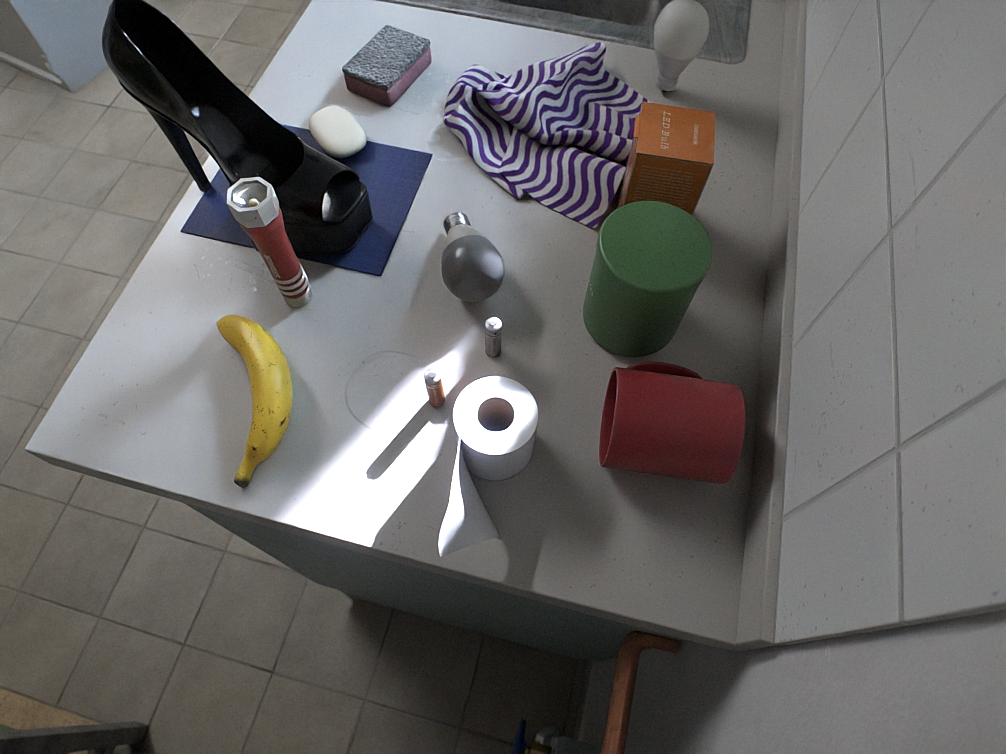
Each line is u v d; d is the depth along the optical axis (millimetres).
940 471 285
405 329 585
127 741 1153
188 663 1271
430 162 680
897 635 300
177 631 1298
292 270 547
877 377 366
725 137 706
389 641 1300
